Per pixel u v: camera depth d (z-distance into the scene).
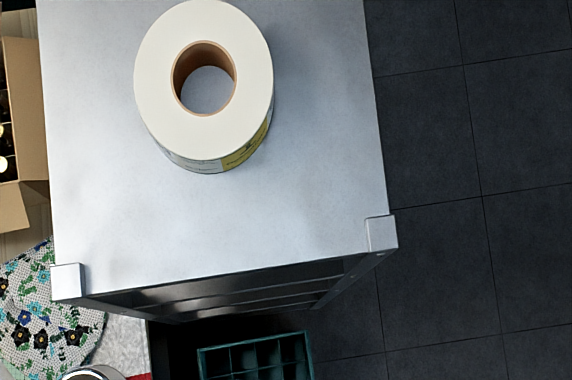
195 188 1.033
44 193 1.806
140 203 1.029
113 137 1.040
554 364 2.672
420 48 2.811
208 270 1.019
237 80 0.969
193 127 0.961
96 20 1.061
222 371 2.356
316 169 1.038
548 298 2.700
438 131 2.772
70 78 1.050
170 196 1.031
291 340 2.371
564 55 2.814
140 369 1.812
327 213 1.031
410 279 2.702
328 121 1.047
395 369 2.662
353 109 1.050
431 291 2.698
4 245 1.849
